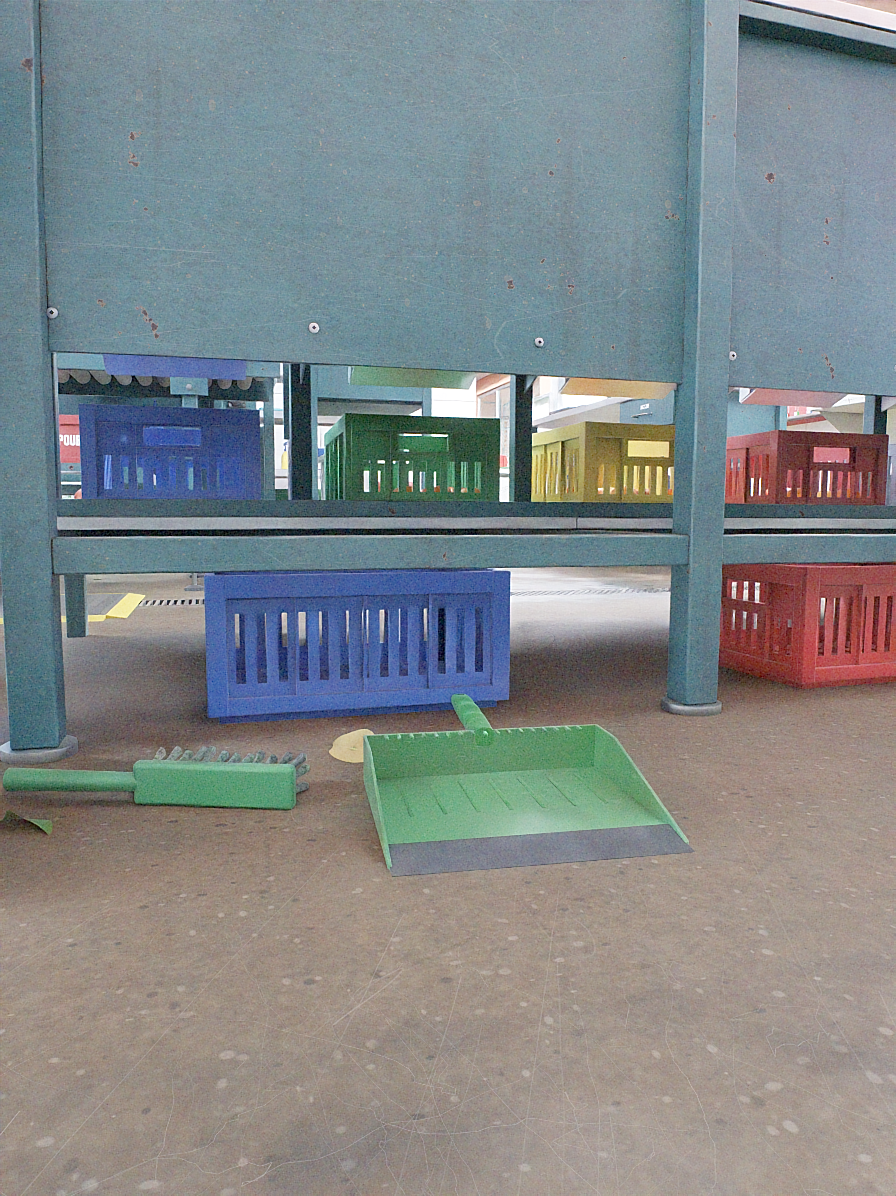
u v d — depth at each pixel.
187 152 0.875
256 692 1.023
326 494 1.855
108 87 0.847
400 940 0.504
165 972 0.466
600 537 1.022
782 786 0.791
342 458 1.595
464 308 0.975
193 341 0.896
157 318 0.884
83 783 0.731
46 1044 0.400
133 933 0.509
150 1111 0.355
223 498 1.429
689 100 1.027
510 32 0.956
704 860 0.622
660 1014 0.428
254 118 0.890
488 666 1.104
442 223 0.957
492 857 0.621
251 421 1.429
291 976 0.463
